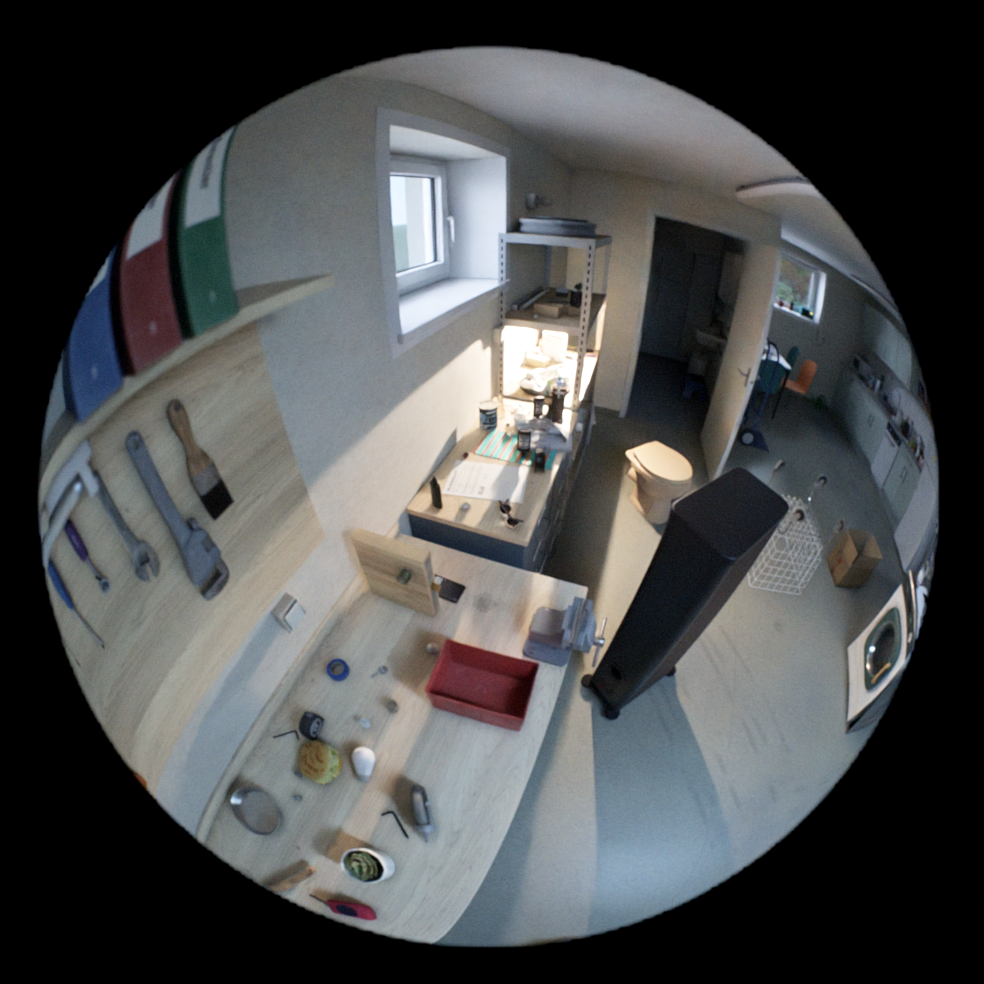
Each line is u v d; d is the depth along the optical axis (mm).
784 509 948
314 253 647
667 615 1091
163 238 178
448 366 1409
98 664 302
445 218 1506
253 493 662
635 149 1334
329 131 484
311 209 581
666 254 4235
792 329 4016
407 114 646
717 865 825
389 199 778
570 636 906
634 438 3454
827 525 2532
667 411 3887
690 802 1214
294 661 905
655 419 3741
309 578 927
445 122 810
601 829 1190
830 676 1529
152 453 426
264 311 368
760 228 2023
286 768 711
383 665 967
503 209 1467
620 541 2499
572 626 926
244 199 421
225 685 663
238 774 662
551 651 989
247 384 583
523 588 1167
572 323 1708
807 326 3849
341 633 1036
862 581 1931
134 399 369
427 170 1241
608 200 2459
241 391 574
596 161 1937
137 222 120
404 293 1478
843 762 937
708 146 835
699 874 820
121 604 383
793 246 3191
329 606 1036
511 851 1138
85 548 295
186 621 531
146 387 385
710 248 3896
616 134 1107
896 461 2393
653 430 3574
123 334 192
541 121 1069
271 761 717
